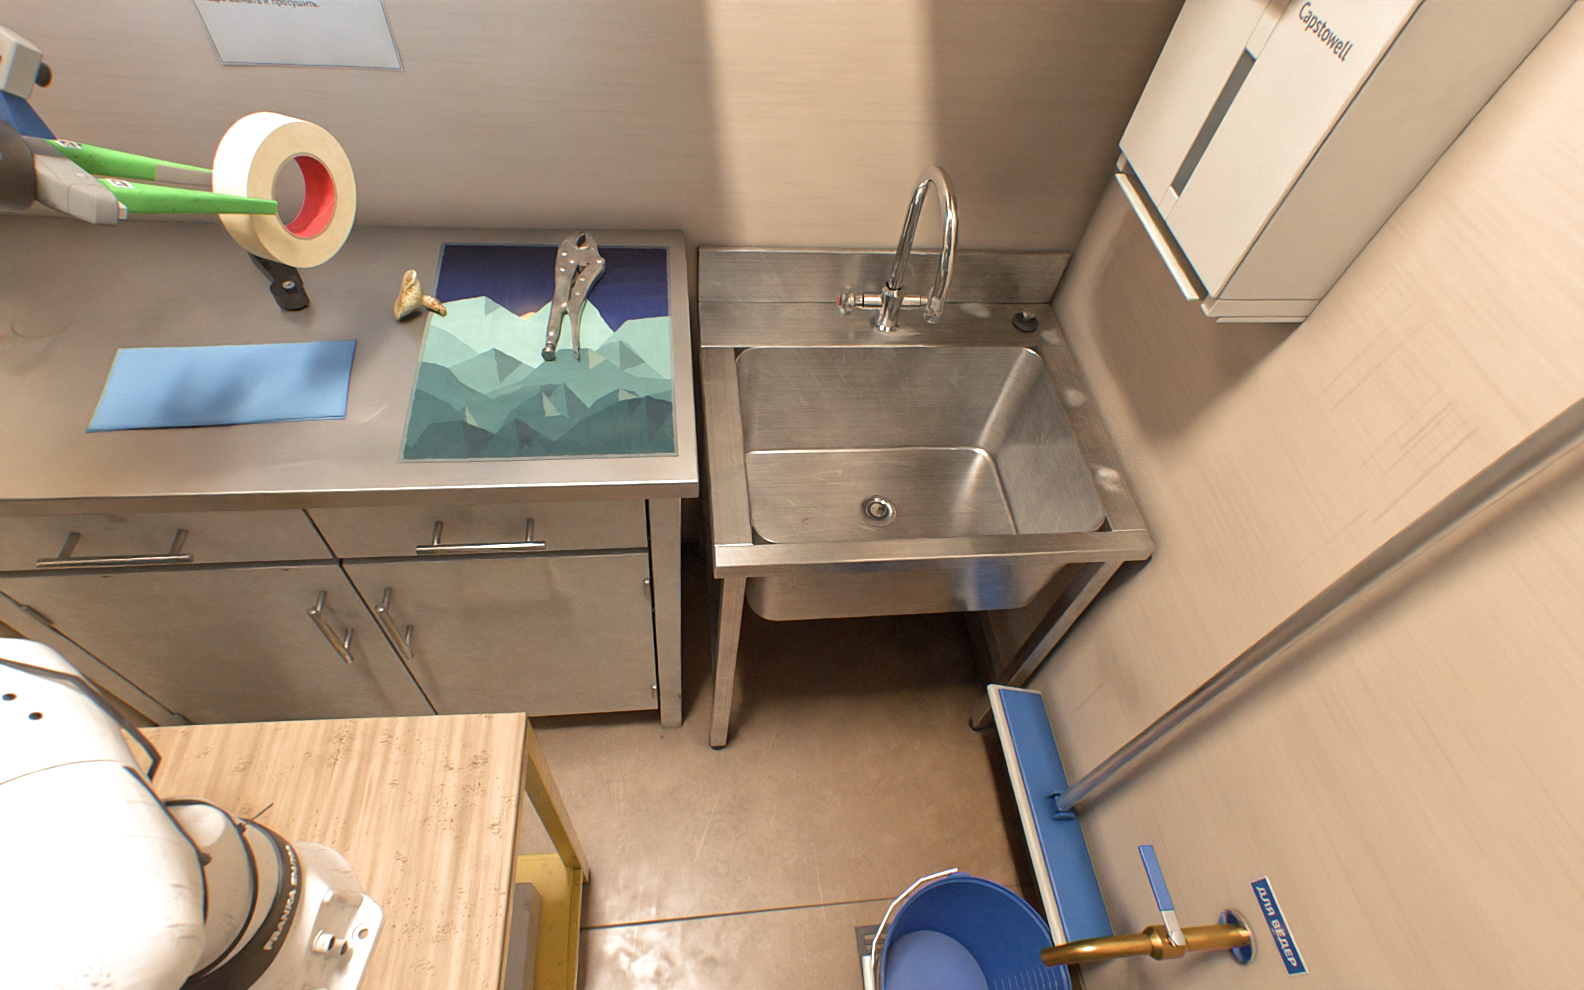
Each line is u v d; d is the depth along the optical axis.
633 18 0.961
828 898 1.471
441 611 1.169
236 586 1.064
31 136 0.606
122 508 0.869
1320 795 0.846
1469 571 0.685
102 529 0.942
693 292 1.300
